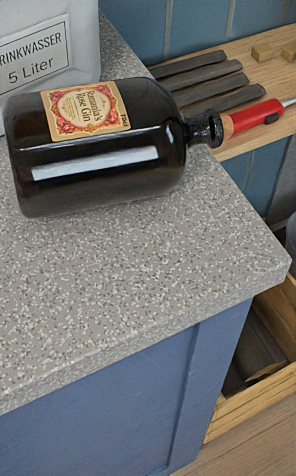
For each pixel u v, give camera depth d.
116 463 0.947
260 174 1.424
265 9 1.008
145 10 0.886
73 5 0.549
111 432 0.804
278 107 0.898
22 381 0.468
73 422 0.700
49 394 0.602
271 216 1.595
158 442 0.974
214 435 1.306
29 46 0.546
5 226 0.554
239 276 0.533
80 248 0.543
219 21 0.978
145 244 0.549
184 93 0.910
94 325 0.499
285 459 1.319
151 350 0.647
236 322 0.690
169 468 1.143
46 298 0.512
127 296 0.517
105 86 0.515
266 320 1.509
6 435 0.630
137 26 0.902
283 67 0.988
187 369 0.748
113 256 0.540
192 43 0.987
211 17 0.962
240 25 1.009
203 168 0.606
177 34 0.955
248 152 1.325
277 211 1.590
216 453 1.322
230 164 1.326
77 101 0.498
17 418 0.610
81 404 0.668
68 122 0.484
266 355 1.364
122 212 0.569
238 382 1.325
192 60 0.956
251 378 1.355
